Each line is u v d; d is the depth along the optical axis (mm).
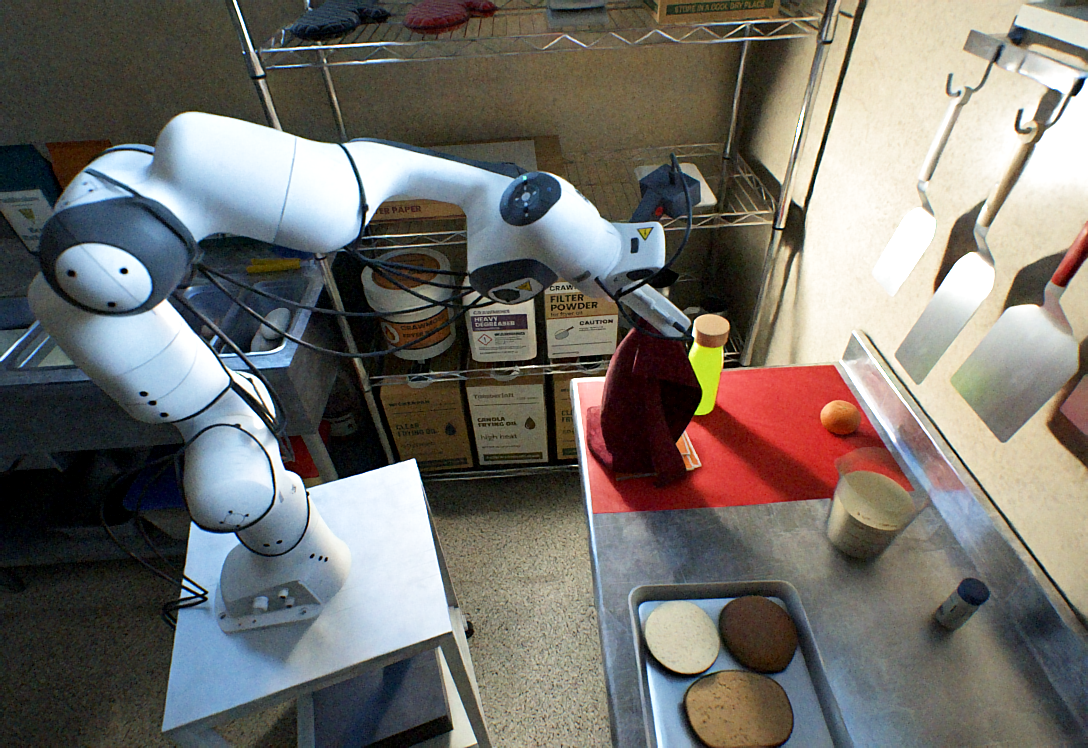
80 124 1623
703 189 1437
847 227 1189
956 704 720
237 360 1290
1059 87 653
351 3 1256
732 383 1165
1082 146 677
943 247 916
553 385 1801
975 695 727
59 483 1951
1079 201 685
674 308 727
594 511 953
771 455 1024
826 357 1312
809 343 1390
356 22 1155
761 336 1685
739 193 1784
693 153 1770
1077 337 699
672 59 1591
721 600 830
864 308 1147
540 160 1502
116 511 1853
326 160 569
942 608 783
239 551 932
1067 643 711
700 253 2006
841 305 1233
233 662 895
